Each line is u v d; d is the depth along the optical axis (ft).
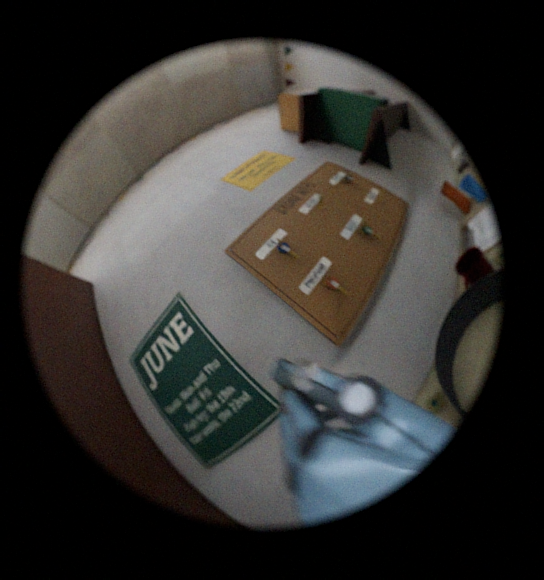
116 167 2.128
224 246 1.357
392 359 0.811
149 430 0.870
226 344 1.066
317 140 1.825
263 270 1.139
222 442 0.786
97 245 2.068
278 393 0.894
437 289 0.871
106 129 1.358
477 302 0.453
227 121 3.000
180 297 1.238
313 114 1.448
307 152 1.738
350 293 0.972
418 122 1.627
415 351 0.779
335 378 0.212
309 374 0.239
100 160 1.714
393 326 0.887
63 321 0.839
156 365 1.065
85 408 0.542
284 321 1.055
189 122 2.610
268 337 1.036
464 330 0.525
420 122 1.583
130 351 1.172
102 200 2.322
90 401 0.627
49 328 0.634
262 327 1.067
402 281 0.974
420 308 0.870
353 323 0.904
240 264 1.189
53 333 0.656
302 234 1.188
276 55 1.897
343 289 0.926
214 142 2.440
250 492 0.593
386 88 1.449
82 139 1.094
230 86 2.350
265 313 1.097
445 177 1.265
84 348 0.927
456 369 0.450
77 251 2.338
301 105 1.242
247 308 1.131
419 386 0.676
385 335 0.881
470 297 0.491
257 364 0.985
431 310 0.837
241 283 1.206
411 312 0.881
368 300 0.931
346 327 0.905
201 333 1.101
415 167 1.406
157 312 1.258
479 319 0.429
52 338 0.621
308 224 1.213
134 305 1.342
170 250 1.482
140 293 1.376
